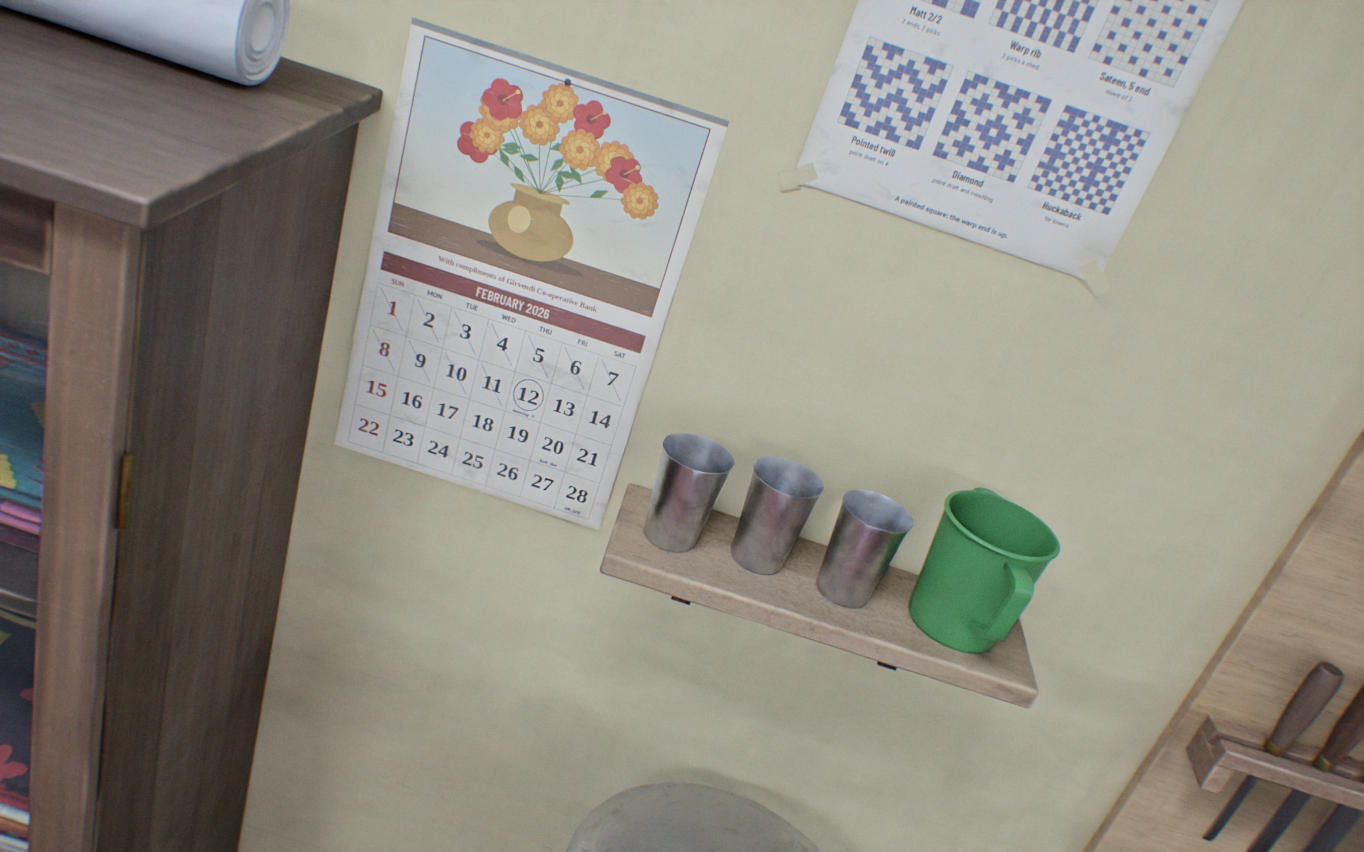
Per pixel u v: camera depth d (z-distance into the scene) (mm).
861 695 1304
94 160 725
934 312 1097
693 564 1112
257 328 992
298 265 1042
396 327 1172
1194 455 1128
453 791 1447
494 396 1193
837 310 1108
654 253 1104
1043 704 1279
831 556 1113
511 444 1215
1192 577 1187
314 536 1301
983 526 1157
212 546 1057
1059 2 964
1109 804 1329
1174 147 1005
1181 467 1135
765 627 1279
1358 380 1076
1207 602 1198
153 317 792
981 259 1069
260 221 923
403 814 1476
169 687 1065
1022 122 1010
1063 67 986
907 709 1305
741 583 1108
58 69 853
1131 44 972
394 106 1074
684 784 1296
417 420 1216
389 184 1107
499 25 1030
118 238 724
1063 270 1063
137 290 761
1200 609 1202
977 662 1107
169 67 934
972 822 1365
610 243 1105
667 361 1153
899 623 1127
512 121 1065
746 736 1350
